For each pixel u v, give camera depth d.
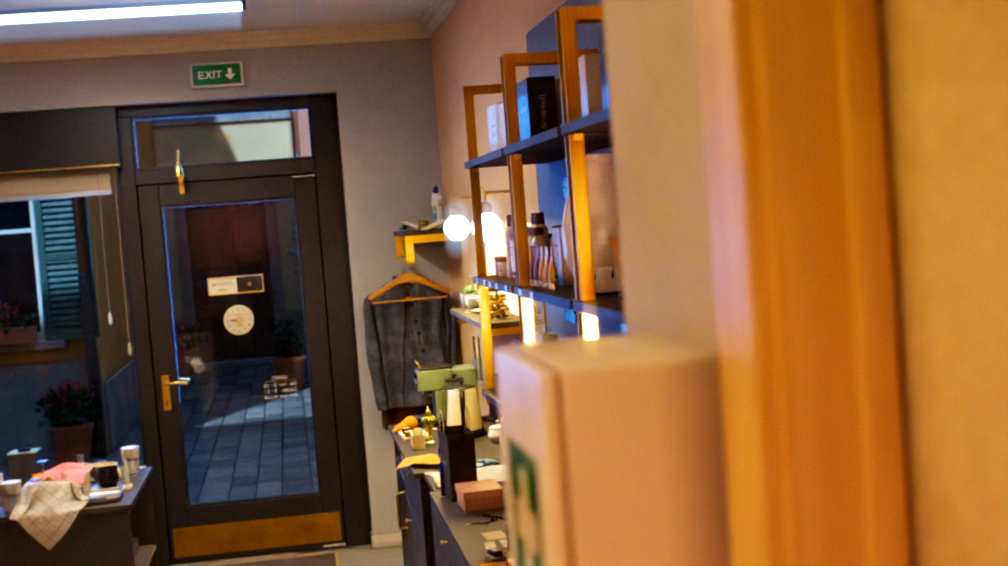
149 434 7.654
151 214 7.618
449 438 4.531
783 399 0.855
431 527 5.132
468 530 4.114
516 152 3.560
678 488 0.961
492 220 5.224
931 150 0.796
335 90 7.617
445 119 7.325
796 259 0.853
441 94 7.408
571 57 2.897
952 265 0.782
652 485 0.958
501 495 4.385
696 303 1.020
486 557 3.742
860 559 0.868
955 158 0.768
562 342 1.145
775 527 0.864
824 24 0.849
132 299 7.607
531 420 0.997
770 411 0.861
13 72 7.338
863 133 0.843
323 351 7.804
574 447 0.948
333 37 7.585
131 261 7.598
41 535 5.377
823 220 0.854
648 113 1.107
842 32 0.839
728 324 0.904
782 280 0.852
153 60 7.453
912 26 0.806
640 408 0.954
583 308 2.840
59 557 5.412
